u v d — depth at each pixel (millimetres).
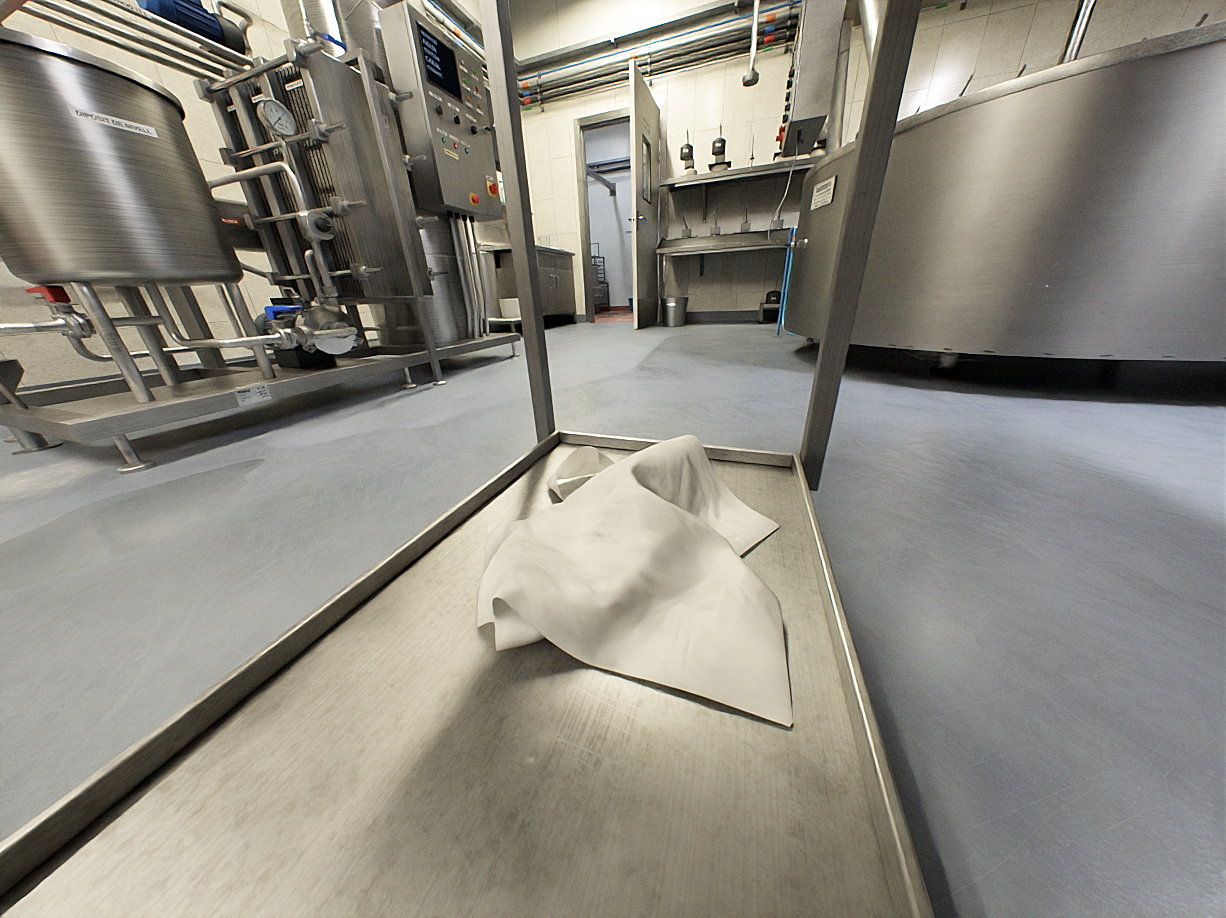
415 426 1151
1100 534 546
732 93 3505
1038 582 466
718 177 3385
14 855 152
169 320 1062
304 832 165
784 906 140
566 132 4126
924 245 1195
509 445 971
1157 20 2569
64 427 830
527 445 965
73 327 899
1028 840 254
